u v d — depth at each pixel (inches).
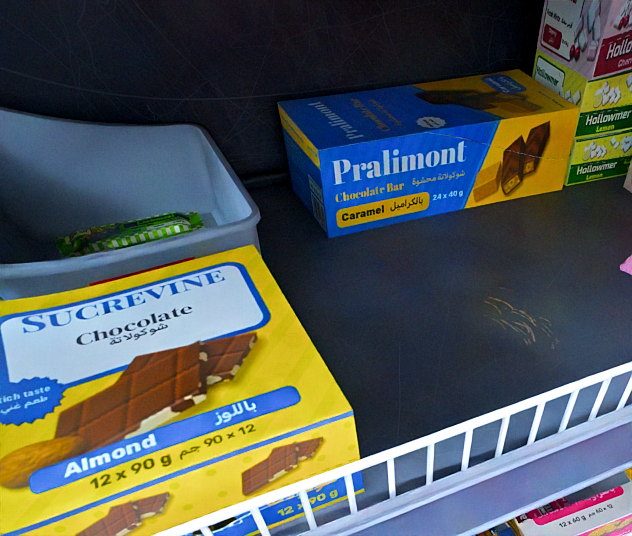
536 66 20.44
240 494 10.19
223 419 9.66
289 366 10.54
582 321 16.11
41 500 8.51
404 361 14.76
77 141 16.39
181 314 11.39
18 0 15.87
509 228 19.16
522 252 18.23
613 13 17.37
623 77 19.05
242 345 10.85
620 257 18.36
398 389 14.12
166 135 17.02
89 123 16.31
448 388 14.21
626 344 15.57
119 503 8.85
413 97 18.69
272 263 17.31
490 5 19.81
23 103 16.69
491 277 17.27
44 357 10.49
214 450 9.24
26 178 16.53
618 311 16.49
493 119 17.75
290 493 9.78
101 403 9.80
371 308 16.08
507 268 17.61
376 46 18.87
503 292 16.81
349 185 17.18
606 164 21.50
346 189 17.24
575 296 16.85
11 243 15.53
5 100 16.61
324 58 18.42
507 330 15.72
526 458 12.75
